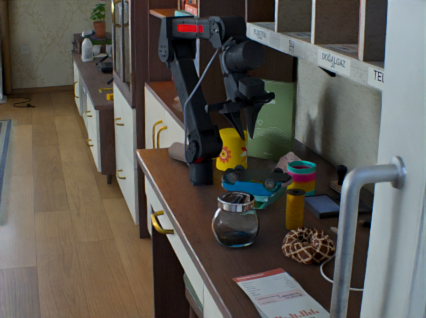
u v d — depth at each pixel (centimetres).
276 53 203.8
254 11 179.2
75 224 328.7
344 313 58.5
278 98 179.8
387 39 56.7
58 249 300.1
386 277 58.8
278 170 151.3
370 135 164.2
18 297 255.4
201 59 197.9
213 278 118.3
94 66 489.6
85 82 429.2
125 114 317.7
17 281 268.4
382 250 59.6
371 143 164.0
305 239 131.0
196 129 161.0
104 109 366.8
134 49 287.0
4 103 593.2
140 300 256.9
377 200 60.6
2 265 282.0
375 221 61.2
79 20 627.4
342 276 57.2
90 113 403.4
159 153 191.5
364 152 168.1
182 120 220.8
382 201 59.5
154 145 253.9
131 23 283.3
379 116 159.0
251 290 112.6
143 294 261.7
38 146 460.2
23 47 617.7
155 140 269.7
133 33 284.8
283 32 158.0
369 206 150.1
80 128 507.9
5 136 483.8
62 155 440.3
